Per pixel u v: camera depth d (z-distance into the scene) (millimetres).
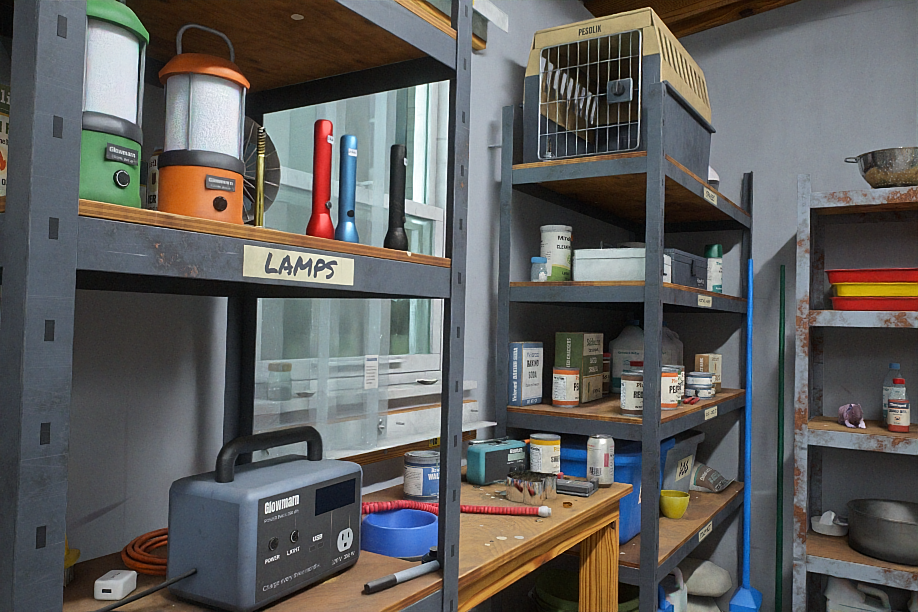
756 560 2807
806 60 2780
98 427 1103
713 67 2963
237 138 817
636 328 2548
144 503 1169
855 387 2652
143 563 984
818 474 2696
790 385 2767
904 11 2614
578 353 2169
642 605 1801
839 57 2720
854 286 2313
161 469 1195
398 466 1744
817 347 2714
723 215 2776
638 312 3062
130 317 1147
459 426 1022
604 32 1980
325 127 889
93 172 637
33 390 528
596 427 1885
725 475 2879
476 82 2041
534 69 2089
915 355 2557
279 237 736
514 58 2232
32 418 528
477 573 1164
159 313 1191
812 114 2762
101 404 1107
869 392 2627
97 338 1101
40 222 532
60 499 545
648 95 1841
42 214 533
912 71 2594
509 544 1287
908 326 2185
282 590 881
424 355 1918
